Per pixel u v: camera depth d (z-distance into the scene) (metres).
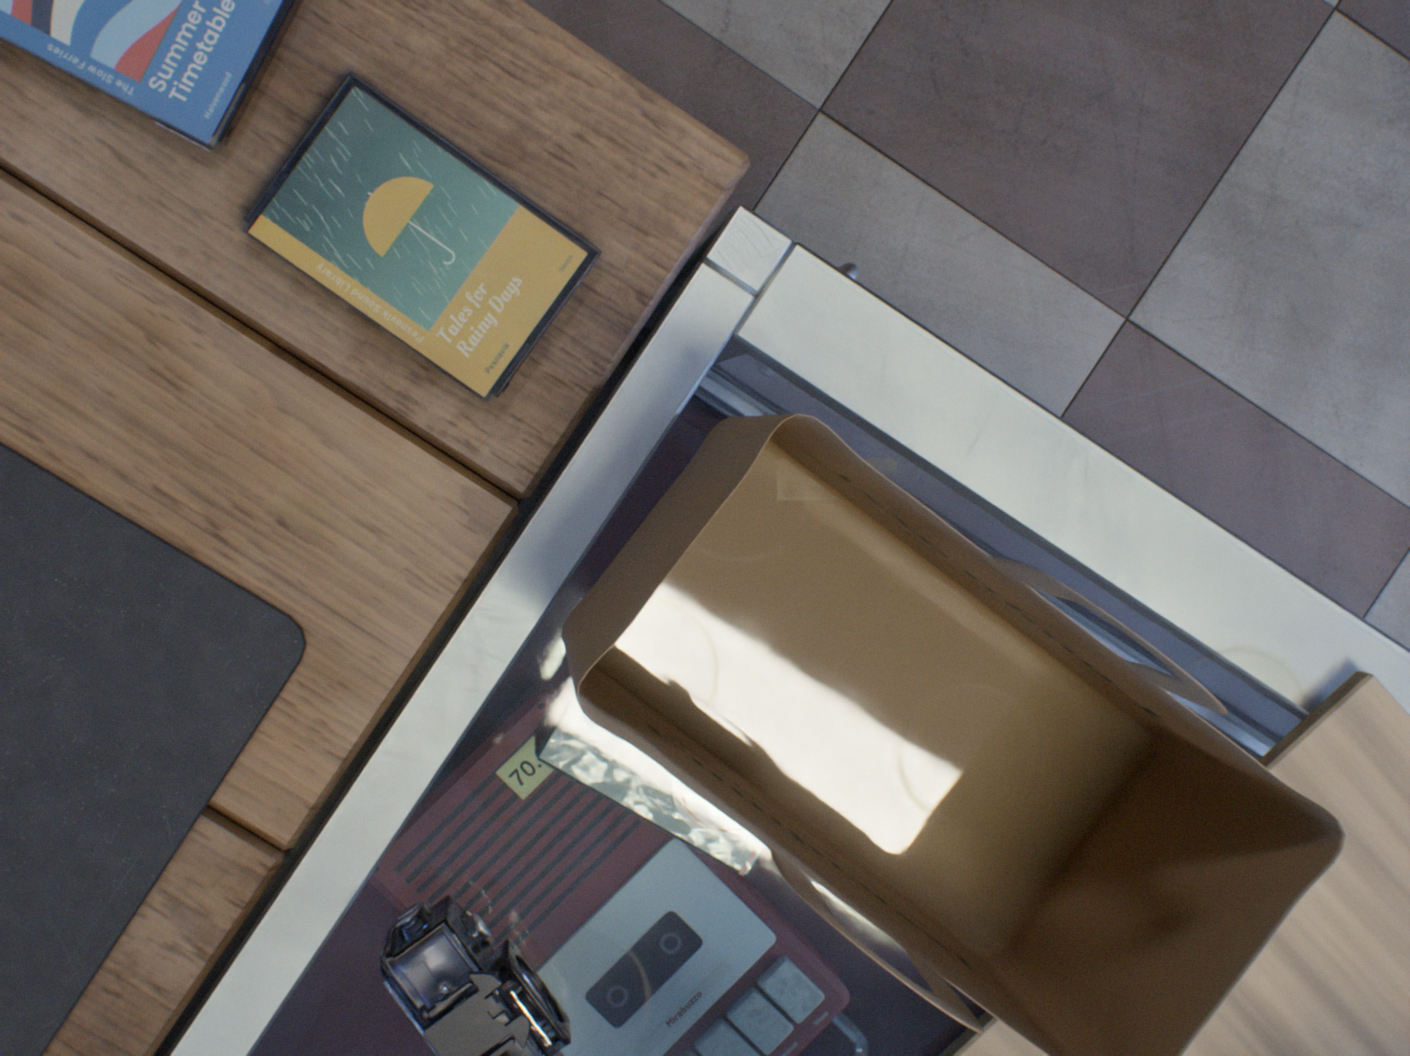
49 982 0.825
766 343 0.851
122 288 0.820
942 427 0.859
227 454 0.826
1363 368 1.845
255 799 0.832
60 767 0.823
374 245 0.813
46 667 0.821
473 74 0.829
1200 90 1.823
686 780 0.659
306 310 0.827
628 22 1.777
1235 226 1.830
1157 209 1.823
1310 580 1.848
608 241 0.836
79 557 0.820
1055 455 0.864
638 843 1.271
